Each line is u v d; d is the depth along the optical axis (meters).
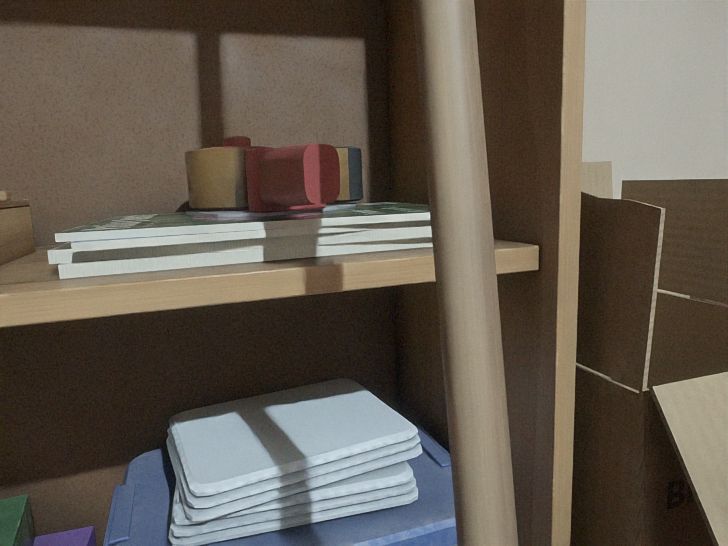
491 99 0.411
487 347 0.192
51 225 0.509
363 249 0.369
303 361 0.613
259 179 0.382
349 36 0.576
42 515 0.544
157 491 0.474
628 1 0.712
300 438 0.441
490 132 0.416
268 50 0.551
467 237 0.190
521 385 0.407
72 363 0.533
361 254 0.360
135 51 0.511
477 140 0.192
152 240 0.315
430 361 0.559
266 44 0.549
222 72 0.539
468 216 0.190
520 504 0.423
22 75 0.484
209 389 0.582
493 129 0.412
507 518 0.194
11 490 0.531
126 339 0.546
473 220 0.191
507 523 0.194
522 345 0.402
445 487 0.457
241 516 0.399
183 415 0.494
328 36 0.569
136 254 0.326
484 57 0.415
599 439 0.379
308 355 0.614
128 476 0.493
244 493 0.386
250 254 0.343
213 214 0.407
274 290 0.313
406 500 0.430
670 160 0.776
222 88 0.541
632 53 0.726
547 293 0.368
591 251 0.378
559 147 0.344
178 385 0.570
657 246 0.325
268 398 0.526
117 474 0.563
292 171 0.288
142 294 0.290
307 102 0.571
